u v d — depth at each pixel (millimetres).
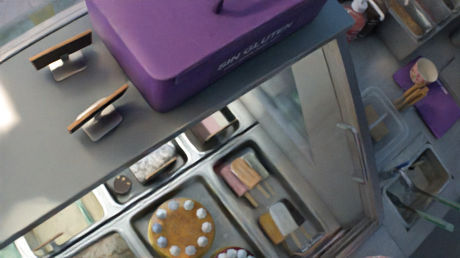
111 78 515
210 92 531
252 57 547
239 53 486
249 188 1032
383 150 913
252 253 1001
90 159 474
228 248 940
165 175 1005
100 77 513
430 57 1116
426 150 1020
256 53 542
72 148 475
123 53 447
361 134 730
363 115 720
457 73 1108
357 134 671
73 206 1053
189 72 410
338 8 621
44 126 478
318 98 786
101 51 526
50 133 476
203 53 409
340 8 622
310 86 787
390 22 1025
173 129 505
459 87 1090
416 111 1034
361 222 860
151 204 977
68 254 894
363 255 856
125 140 490
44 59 456
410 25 1055
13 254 962
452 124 1031
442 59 1124
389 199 929
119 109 502
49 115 484
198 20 423
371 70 1053
